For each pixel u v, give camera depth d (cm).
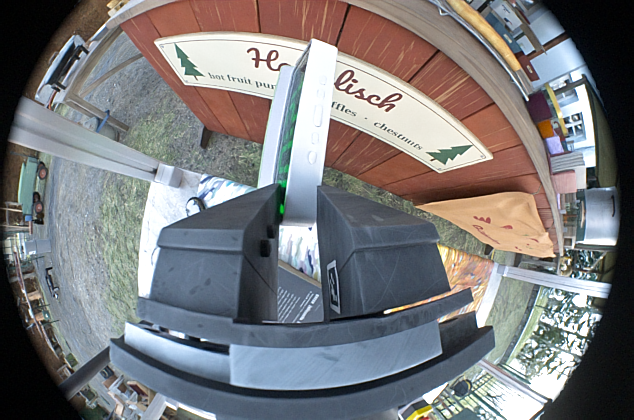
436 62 17.2
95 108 42.2
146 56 24.1
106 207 78.4
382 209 5.5
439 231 109.1
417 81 23.3
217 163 92.6
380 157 60.8
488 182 39.1
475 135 26.8
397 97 28.3
